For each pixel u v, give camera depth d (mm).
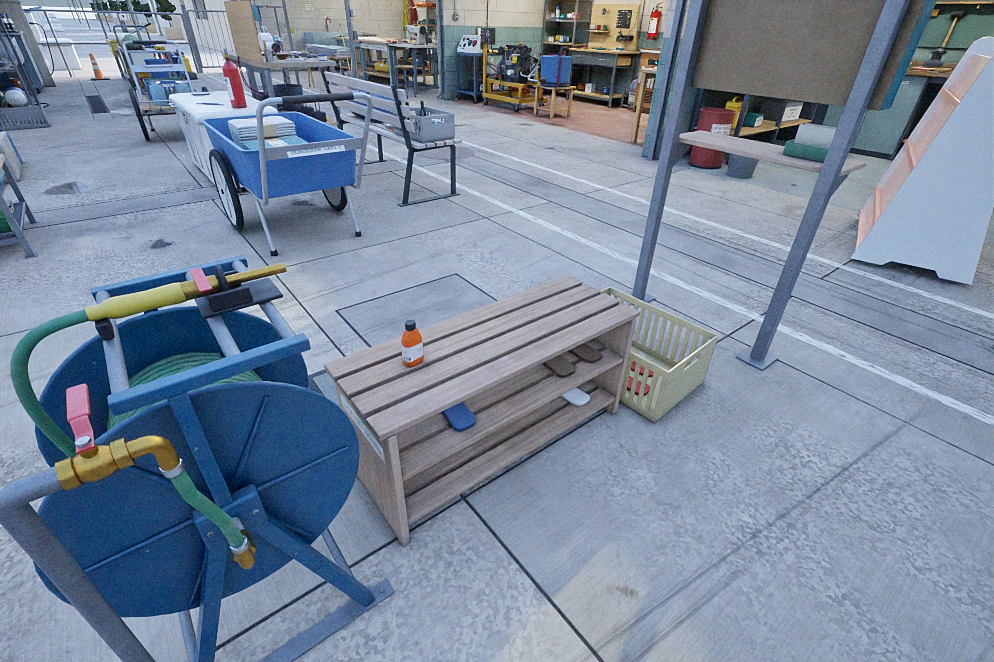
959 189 2589
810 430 1752
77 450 519
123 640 657
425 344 1399
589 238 3250
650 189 4249
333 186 2858
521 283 2669
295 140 3085
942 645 1149
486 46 7664
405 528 1292
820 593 1247
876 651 1134
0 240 2688
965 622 1195
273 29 11485
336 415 915
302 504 963
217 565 842
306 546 974
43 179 4032
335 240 3108
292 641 1114
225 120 3236
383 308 2401
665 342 2212
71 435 918
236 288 810
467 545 1335
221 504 794
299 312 2349
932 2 1424
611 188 4243
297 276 2669
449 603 1201
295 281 2619
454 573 1266
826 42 1596
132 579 801
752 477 1562
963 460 1649
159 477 747
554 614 1186
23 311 2291
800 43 1653
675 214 3707
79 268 2682
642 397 1761
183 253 2882
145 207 3528
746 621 1183
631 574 1277
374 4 12593
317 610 1179
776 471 1586
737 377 2005
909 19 1424
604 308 1592
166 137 5468
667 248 3140
